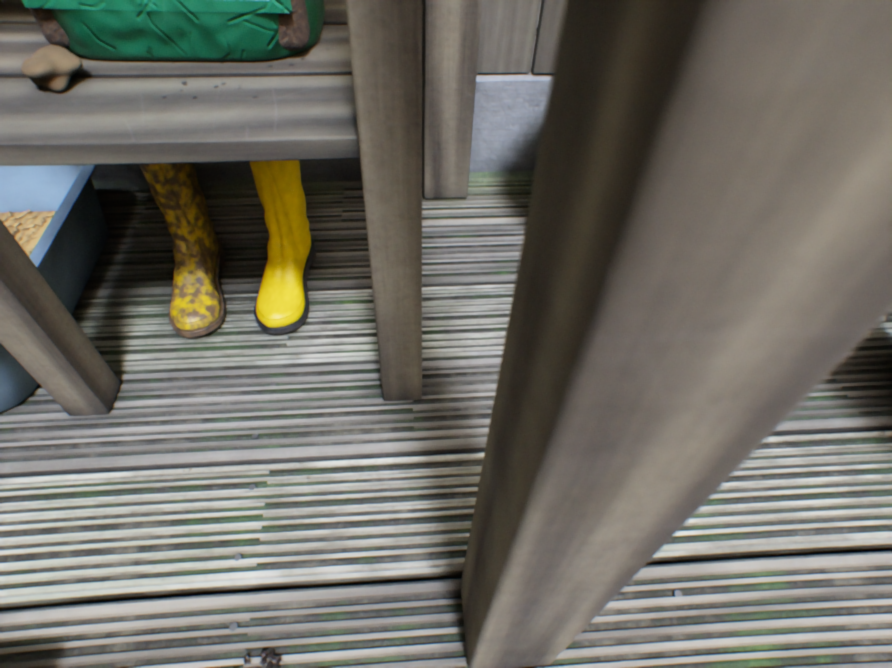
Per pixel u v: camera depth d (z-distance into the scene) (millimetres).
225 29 431
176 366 645
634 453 166
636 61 93
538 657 417
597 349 126
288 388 626
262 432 588
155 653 451
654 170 91
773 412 153
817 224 101
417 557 508
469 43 687
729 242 103
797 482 562
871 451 590
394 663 450
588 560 243
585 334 126
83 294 718
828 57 77
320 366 647
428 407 613
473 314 707
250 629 464
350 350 668
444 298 727
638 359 129
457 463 572
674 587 492
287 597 481
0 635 459
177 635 460
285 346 670
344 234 808
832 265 109
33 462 560
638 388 139
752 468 574
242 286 732
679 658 456
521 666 443
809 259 108
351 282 740
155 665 446
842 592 494
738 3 71
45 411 603
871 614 483
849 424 609
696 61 77
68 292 678
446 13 659
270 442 580
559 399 149
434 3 649
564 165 136
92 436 584
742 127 84
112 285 730
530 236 174
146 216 825
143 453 572
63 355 520
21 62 445
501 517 251
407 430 596
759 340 127
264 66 451
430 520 532
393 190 403
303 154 389
